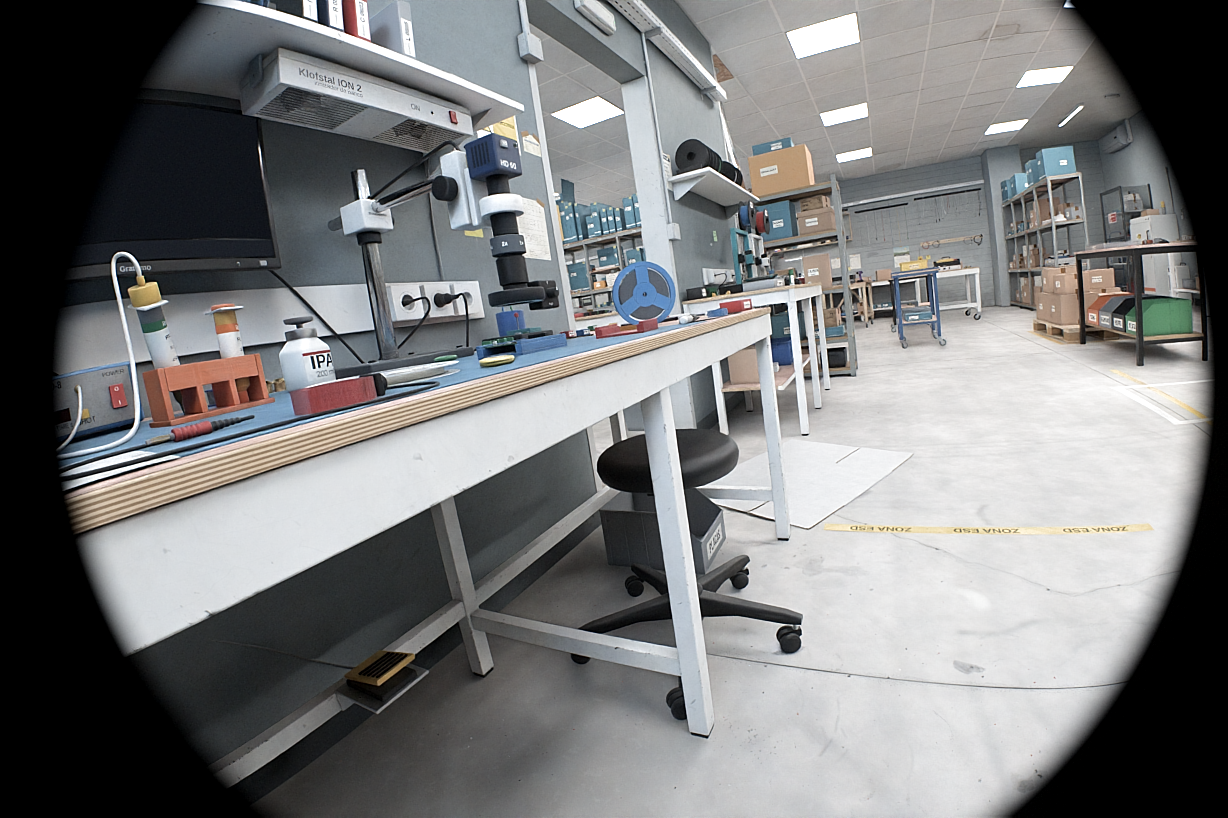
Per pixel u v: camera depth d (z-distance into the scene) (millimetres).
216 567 250
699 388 3126
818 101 5605
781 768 807
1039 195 7553
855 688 962
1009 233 8492
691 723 908
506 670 1186
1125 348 3659
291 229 994
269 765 829
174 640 731
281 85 756
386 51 876
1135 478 1548
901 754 781
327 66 822
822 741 848
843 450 2421
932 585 1254
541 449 518
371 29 1047
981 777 687
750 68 4562
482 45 1549
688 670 887
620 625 1181
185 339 798
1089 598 1040
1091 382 2871
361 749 951
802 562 1492
